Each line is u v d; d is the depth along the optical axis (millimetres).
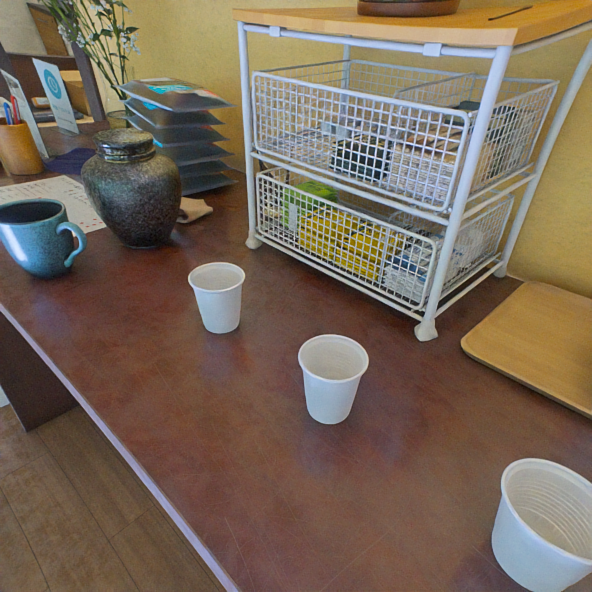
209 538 357
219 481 397
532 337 567
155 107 889
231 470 406
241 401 473
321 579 335
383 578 337
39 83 2855
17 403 1579
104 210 676
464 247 578
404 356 539
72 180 979
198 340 554
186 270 692
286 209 671
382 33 445
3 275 663
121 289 643
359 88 784
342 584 333
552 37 437
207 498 384
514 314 607
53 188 938
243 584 331
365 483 398
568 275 666
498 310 603
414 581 336
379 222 551
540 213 658
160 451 421
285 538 358
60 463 1555
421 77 700
